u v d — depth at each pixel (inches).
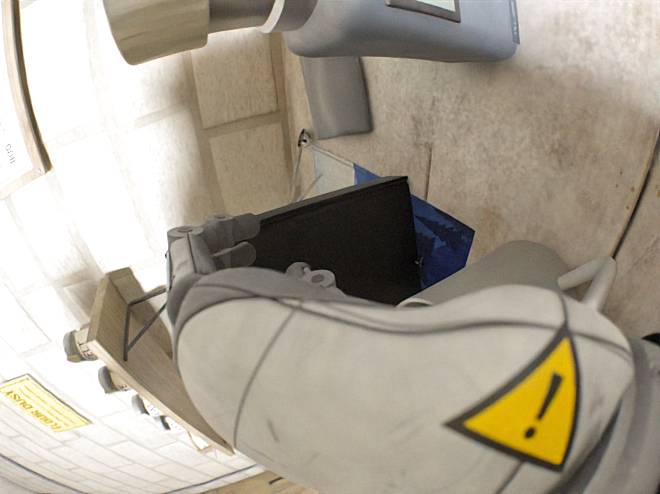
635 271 3.32
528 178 5.42
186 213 17.56
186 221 17.84
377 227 9.39
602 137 3.35
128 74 11.03
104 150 12.50
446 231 8.71
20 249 11.04
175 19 2.02
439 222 8.88
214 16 2.43
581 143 3.85
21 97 7.02
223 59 13.56
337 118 10.82
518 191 5.81
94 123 11.38
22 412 14.40
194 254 3.14
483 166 6.56
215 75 13.88
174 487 39.86
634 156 2.81
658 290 2.79
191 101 14.13
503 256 5.41
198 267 2.83
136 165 14.16
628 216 3.31
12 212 9.87
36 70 7.24
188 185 16.70
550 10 2.98
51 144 10.16
